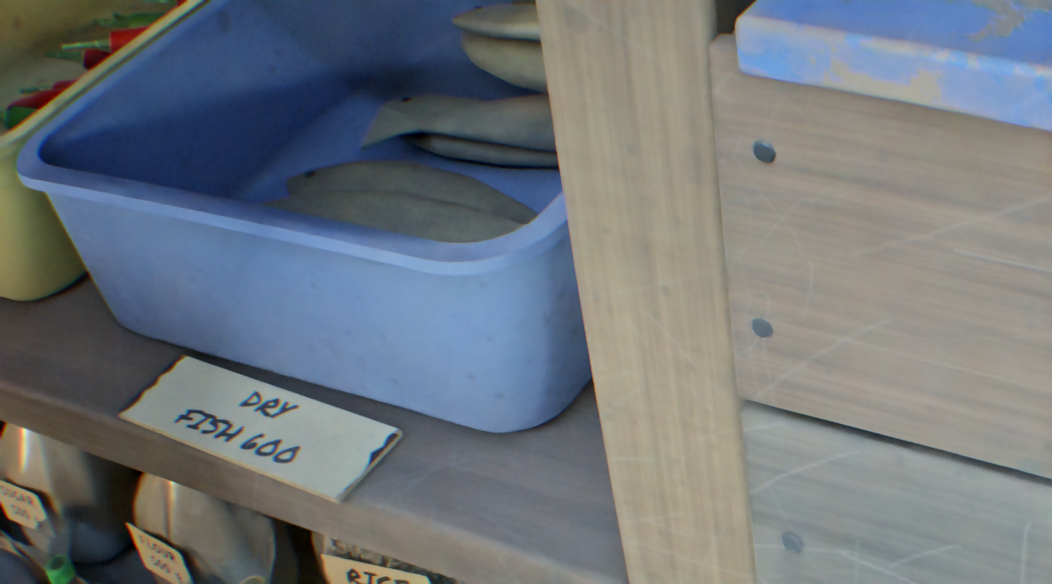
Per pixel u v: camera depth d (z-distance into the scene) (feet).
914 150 0.858
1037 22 0.789
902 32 0.779
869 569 1.118
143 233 1.403
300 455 1.423
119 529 2.968
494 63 1.905
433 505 1.384
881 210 0.895
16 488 2.814
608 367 1.124
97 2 2.192
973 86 0.770
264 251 1.347
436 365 1.381
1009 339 0.925
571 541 1.351
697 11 0.884
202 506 2.691
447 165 1.784
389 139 1.835
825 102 0.857
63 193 1.368
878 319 0.953
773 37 0.793
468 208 1.641
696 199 0.984
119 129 1.538
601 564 1.331
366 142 1.731
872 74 0.787
